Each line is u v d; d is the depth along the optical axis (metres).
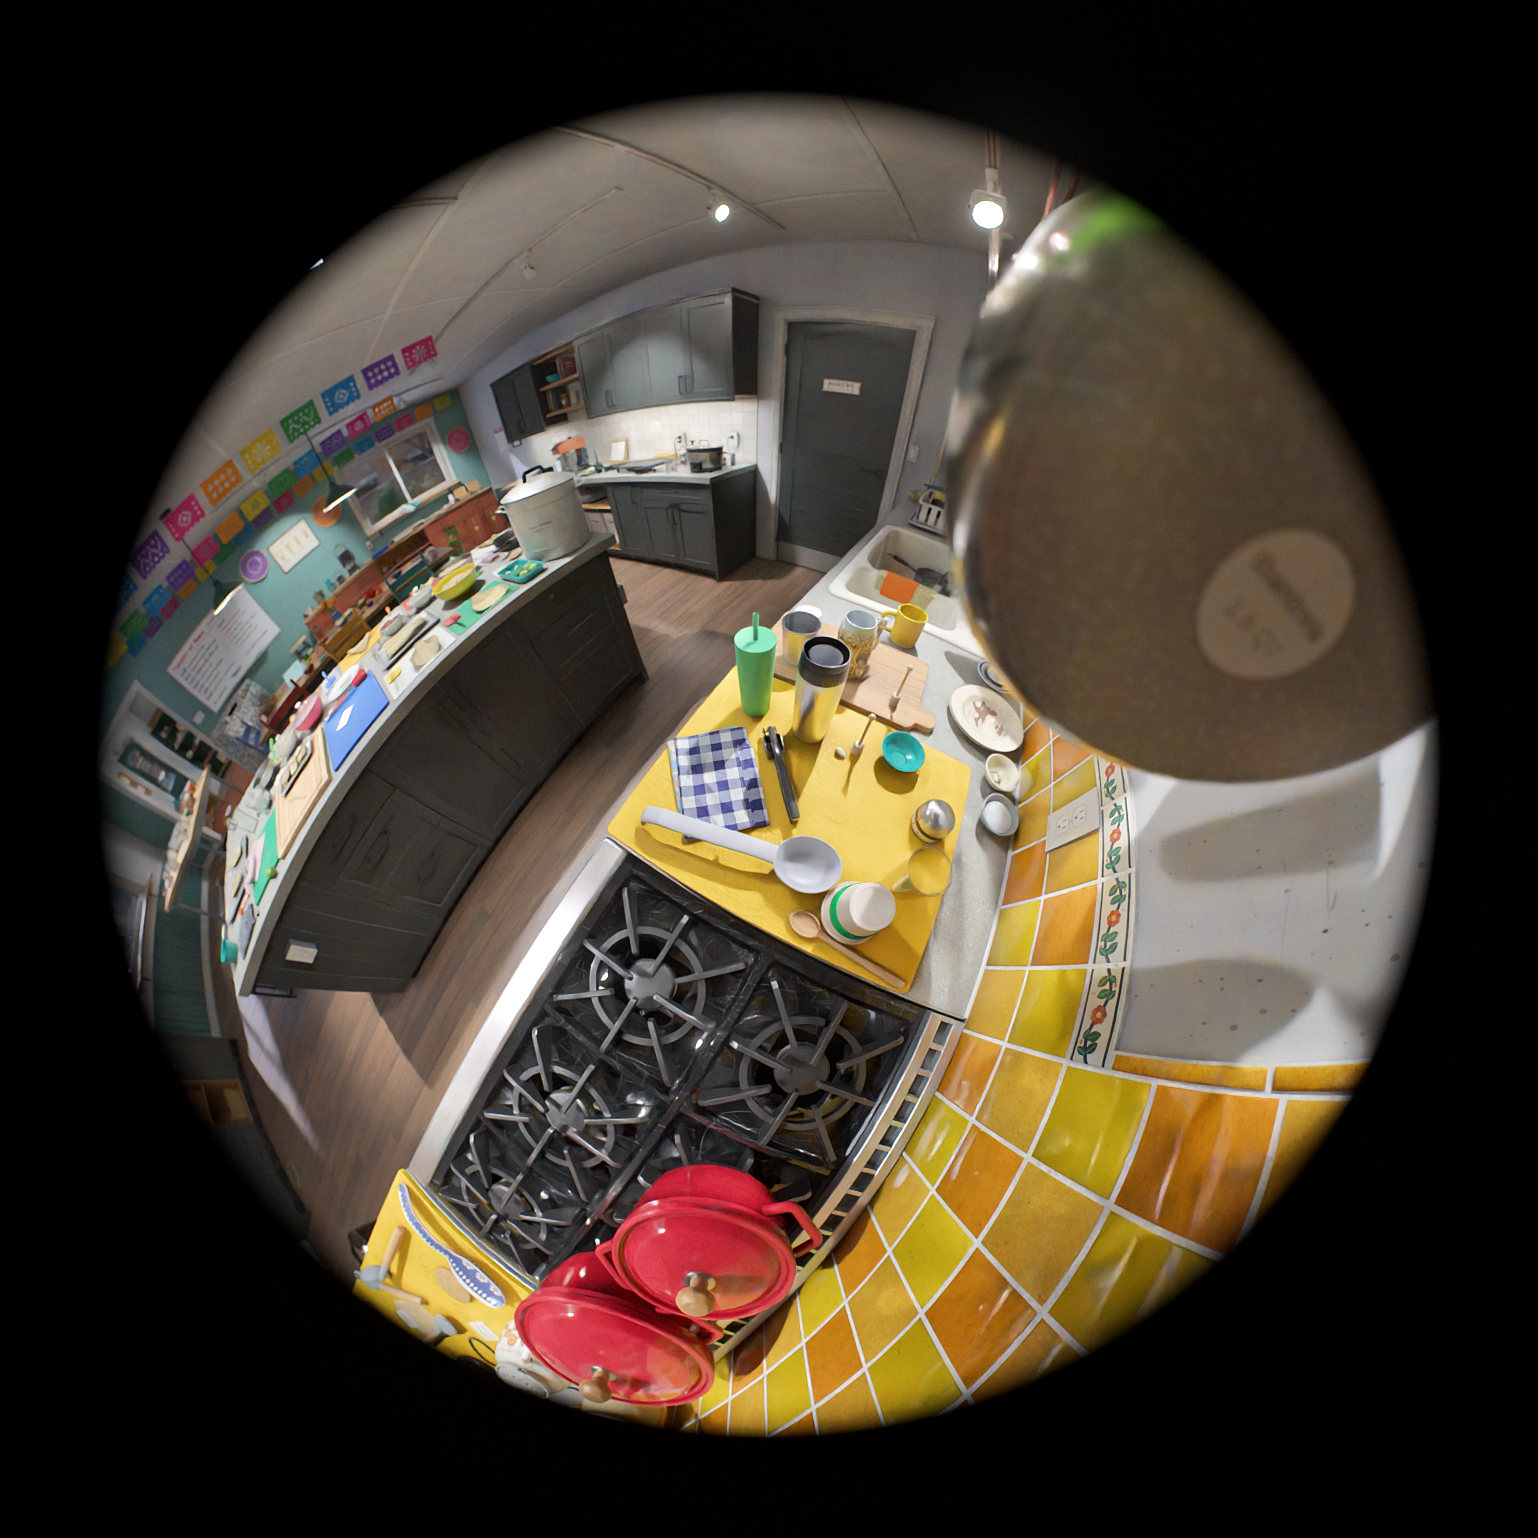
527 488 0.779
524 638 1.058
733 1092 0.330
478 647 0.890
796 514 2.318
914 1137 0.277
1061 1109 0.144
